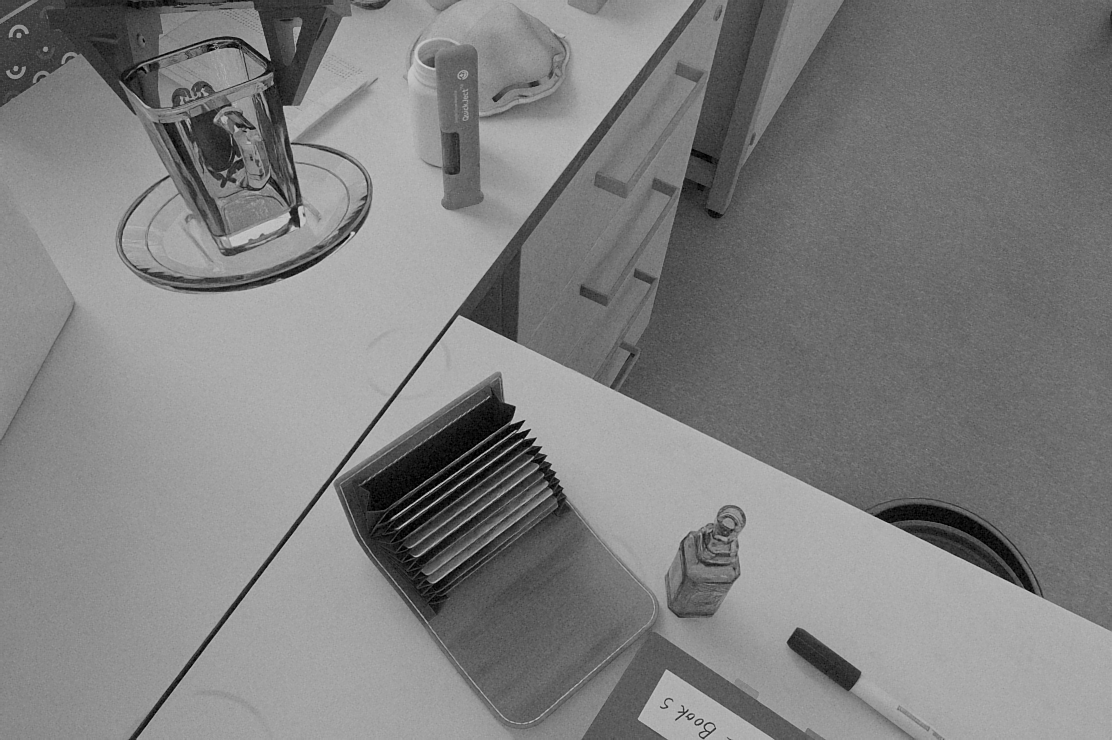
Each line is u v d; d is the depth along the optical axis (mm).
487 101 723
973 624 529
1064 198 1997
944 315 1802
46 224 643
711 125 1798
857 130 2073
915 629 525
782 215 1918
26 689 478
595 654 498
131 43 397
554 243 881
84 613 501
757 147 2023
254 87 378
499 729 482
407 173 691
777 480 571
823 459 1611
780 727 470
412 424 576
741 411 1654
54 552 518
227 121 372
